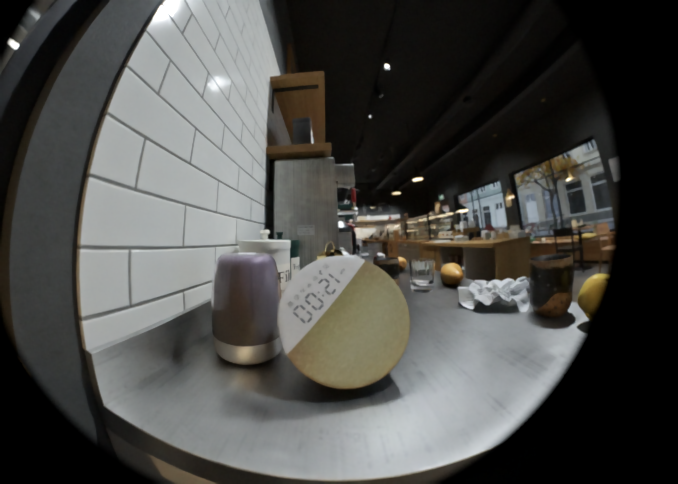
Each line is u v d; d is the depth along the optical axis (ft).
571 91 5.682
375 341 0.602
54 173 0.343
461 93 7.911
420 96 9.764
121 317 0.487
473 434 0.208
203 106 1.120
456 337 0.714
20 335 0.172
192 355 0.711
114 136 0.535
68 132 0.379
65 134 0.370
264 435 0.334
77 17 0.375
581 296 0.363
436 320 0.959
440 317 0.985
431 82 8.549
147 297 0.628
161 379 0.498
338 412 0.421
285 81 2.844
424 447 0.230
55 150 0.343
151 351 0.547
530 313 0.639
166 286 0.747
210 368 0.637
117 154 0.553
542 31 3.713
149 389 0.427
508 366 0.384
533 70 5.584
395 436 0.291
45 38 0.290
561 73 5.012
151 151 0.722
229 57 1.444
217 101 1.294
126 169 0.595
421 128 13.166
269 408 0.446
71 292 0.352
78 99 0.397
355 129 13.860
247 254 0.890
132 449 0.235
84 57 0.383
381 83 9.132
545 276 0.580
